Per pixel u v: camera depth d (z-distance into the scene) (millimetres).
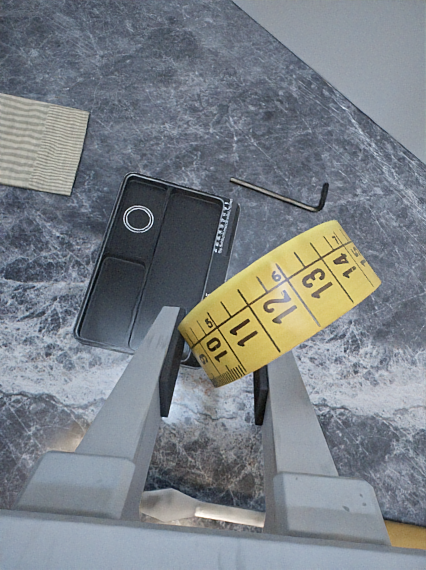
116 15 318
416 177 326
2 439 218
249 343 81
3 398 224
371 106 326
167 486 226
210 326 86
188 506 211
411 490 251
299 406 79
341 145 322
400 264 298
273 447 71
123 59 307
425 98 292
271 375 87
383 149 328
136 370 86
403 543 218
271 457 73
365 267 89
